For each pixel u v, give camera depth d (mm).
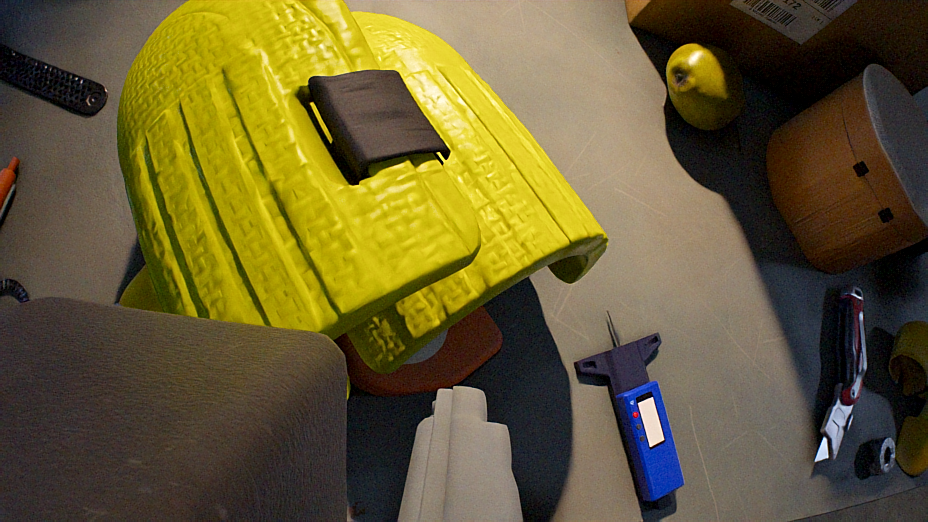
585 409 322
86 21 290
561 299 337
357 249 149
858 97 336
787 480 356
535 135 365
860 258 389
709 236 389
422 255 153
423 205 160
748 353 373
